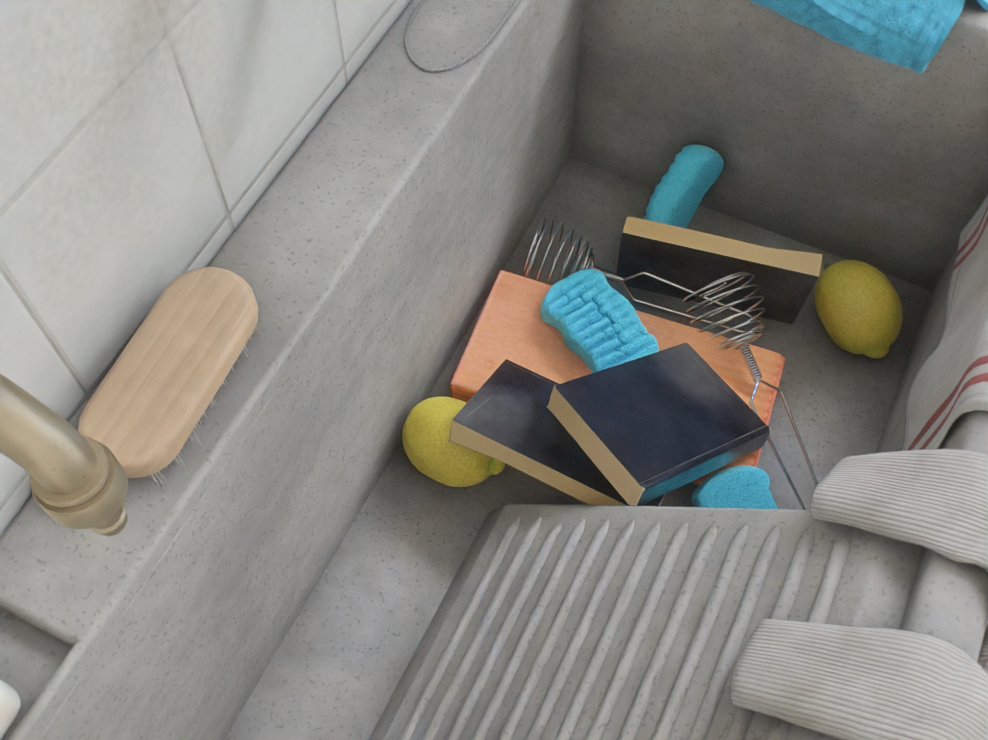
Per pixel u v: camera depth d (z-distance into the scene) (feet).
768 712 1.873
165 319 2.025
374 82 2.523
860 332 3.146
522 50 2.773
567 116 3.464
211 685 2.492
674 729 2.051
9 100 1.563
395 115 2.470
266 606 2.631
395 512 3.047
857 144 3.092
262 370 2.124
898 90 2.880
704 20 2.988
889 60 2.681
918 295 3.423
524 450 2.756
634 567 2.403
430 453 2.925
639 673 2.203
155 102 1.886
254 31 2.088
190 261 2.203
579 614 2.441
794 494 3.074
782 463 3.007
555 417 2.896
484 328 3.207
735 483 2.866
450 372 3.281
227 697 2.629
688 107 3.278
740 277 3.160
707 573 2.261
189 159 2.054
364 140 2.431
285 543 2.579
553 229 3.560
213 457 2.033
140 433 1.903
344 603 2.912
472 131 2.660
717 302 3.280
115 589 1.897
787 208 3.432
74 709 1.901
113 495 1.344
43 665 1.875
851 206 3.298
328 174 2.380
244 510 2.263
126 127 1.838
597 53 3.271
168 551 2.002
